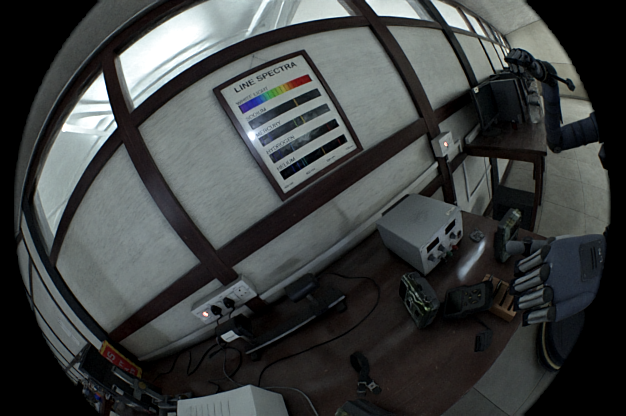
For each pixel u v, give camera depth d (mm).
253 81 508
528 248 96
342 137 649
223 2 581
